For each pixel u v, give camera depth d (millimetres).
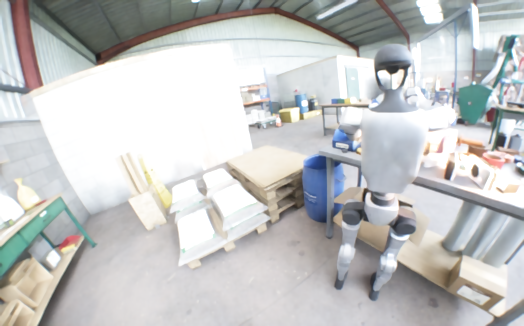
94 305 844
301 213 1672
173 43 6272
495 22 4008
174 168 3146
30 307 511
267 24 8452
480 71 5950
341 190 1341
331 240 1268
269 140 4763
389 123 399
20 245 600
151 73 2462
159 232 1741
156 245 1536
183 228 1367
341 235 1288
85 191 2256
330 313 756
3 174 829
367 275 907
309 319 753
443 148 552
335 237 1286
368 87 7478
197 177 3174
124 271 1209
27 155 1240
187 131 3111
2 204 629
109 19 3524
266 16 8236
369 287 829
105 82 2076
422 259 719
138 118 2554
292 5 8070
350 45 12444
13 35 974
